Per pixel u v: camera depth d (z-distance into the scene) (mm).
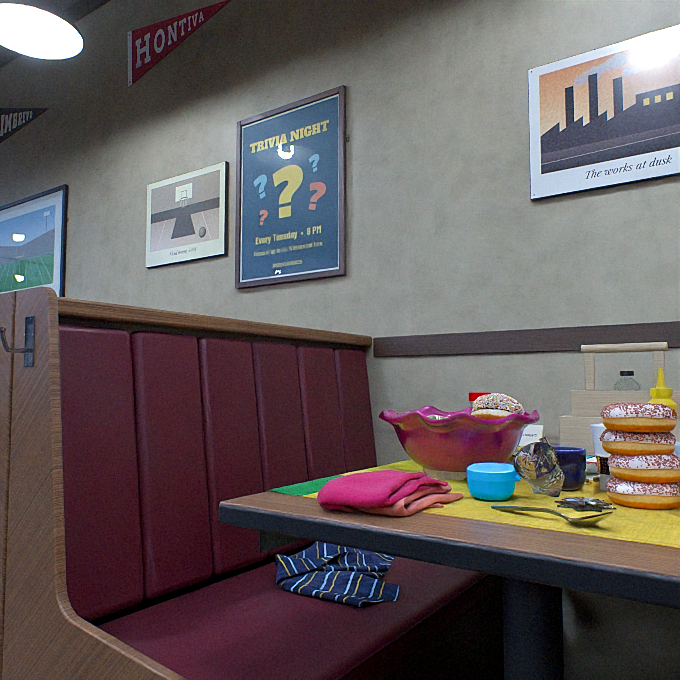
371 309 1992
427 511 743
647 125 1522
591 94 1605
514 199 1730
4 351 1110
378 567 1357
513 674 774
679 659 1435
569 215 1639
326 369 1761
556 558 556
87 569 1069
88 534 1081
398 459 1903
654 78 1518
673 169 1482
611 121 1572
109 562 1106
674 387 1472
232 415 1420
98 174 2951
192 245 2495
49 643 973
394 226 1958
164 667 834
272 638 1022
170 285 2591
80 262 3001
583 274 1609
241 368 1471
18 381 1075
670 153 1488
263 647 987
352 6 2105
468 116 1827
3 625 1068
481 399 1001
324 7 2178
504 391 1717
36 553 1010
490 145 1781
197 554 1272
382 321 1964
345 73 2107
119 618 1115
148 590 1171
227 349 1442
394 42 1996
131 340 1241
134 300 2731
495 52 1788
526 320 1691
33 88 3367
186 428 1302
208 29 2539
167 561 1208
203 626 1073
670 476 742
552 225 1664
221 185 2414
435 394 1841
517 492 874
